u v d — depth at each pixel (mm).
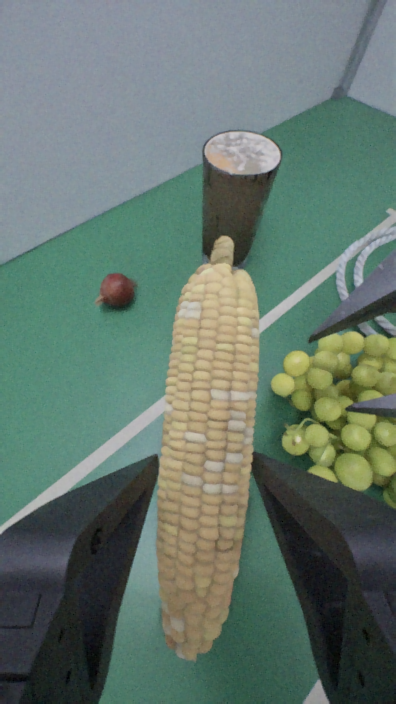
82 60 289
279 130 556
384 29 525
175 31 327
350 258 398
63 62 280
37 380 306
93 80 307
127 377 309
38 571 57
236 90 442
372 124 572
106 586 83
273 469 104
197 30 343
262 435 283
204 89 404
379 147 533
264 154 261
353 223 432
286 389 227
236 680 203
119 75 320
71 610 59
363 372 231
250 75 440
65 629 57
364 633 54
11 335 331
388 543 57
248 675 204
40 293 361
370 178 487
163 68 347
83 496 83
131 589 225
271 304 358
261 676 204
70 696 58
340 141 541
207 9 334
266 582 229
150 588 226
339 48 533
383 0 496
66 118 315
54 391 301
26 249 391
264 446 278
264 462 113
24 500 253
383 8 510
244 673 204
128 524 101
